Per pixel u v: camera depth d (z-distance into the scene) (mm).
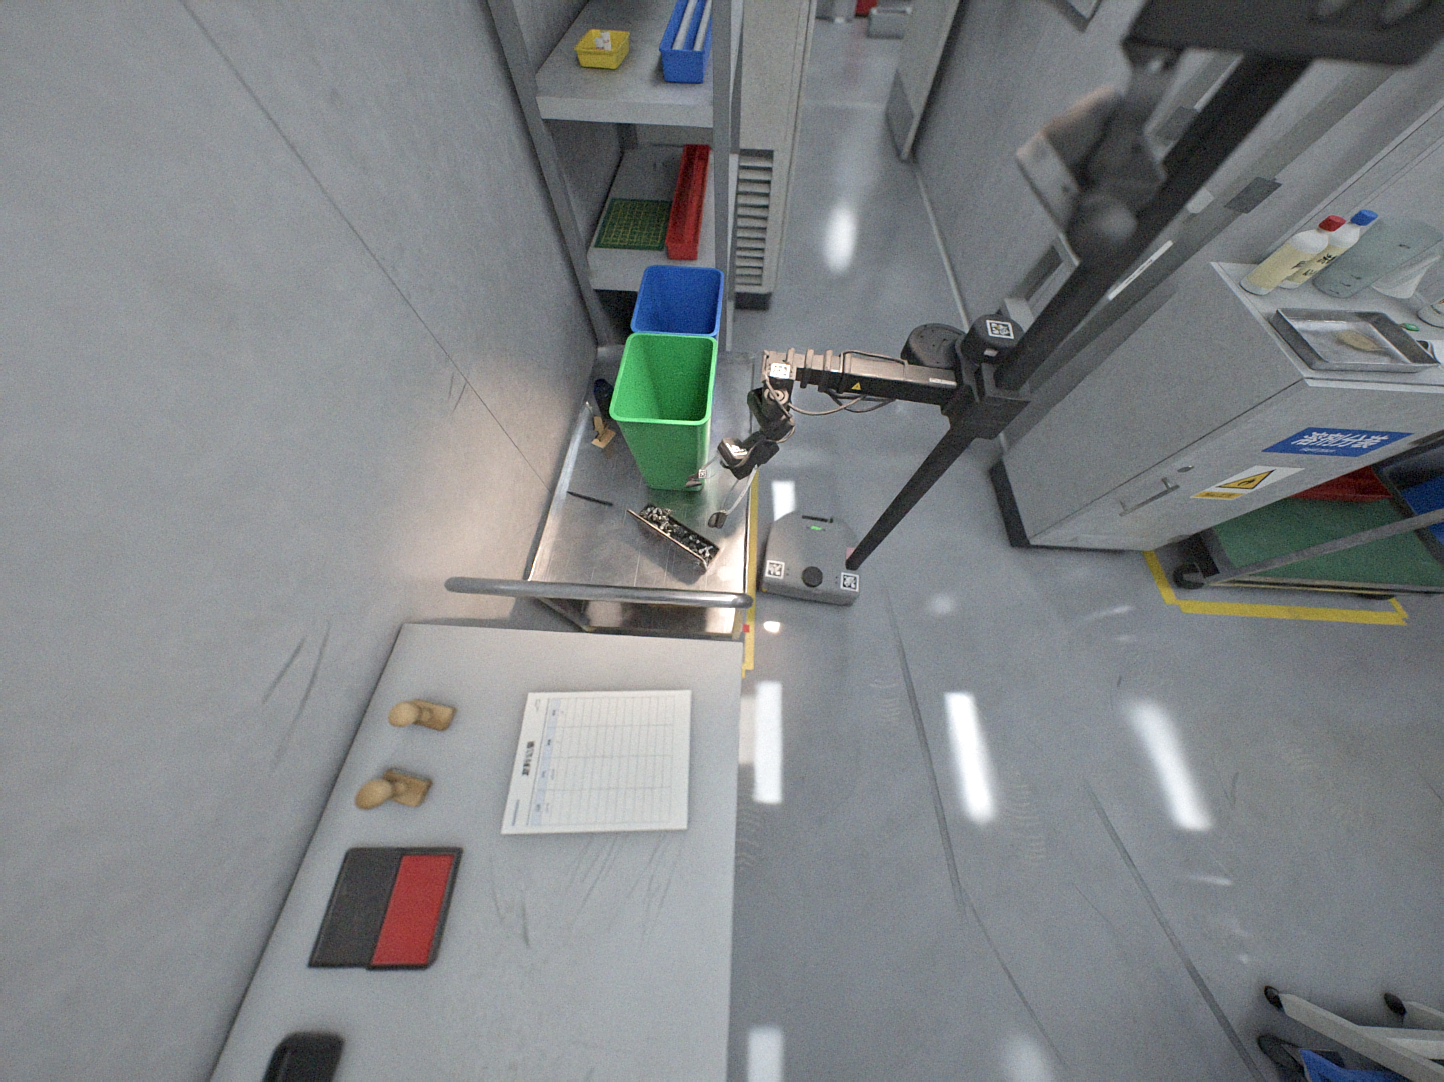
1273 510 1479
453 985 452
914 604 1490
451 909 481
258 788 450
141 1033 368
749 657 1389
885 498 1697
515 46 769
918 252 2532
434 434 681
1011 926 1087
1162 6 264
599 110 847
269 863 466
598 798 525
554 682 599
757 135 1569
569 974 458
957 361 690
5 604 286
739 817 1183
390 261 578
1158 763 1273
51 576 305
